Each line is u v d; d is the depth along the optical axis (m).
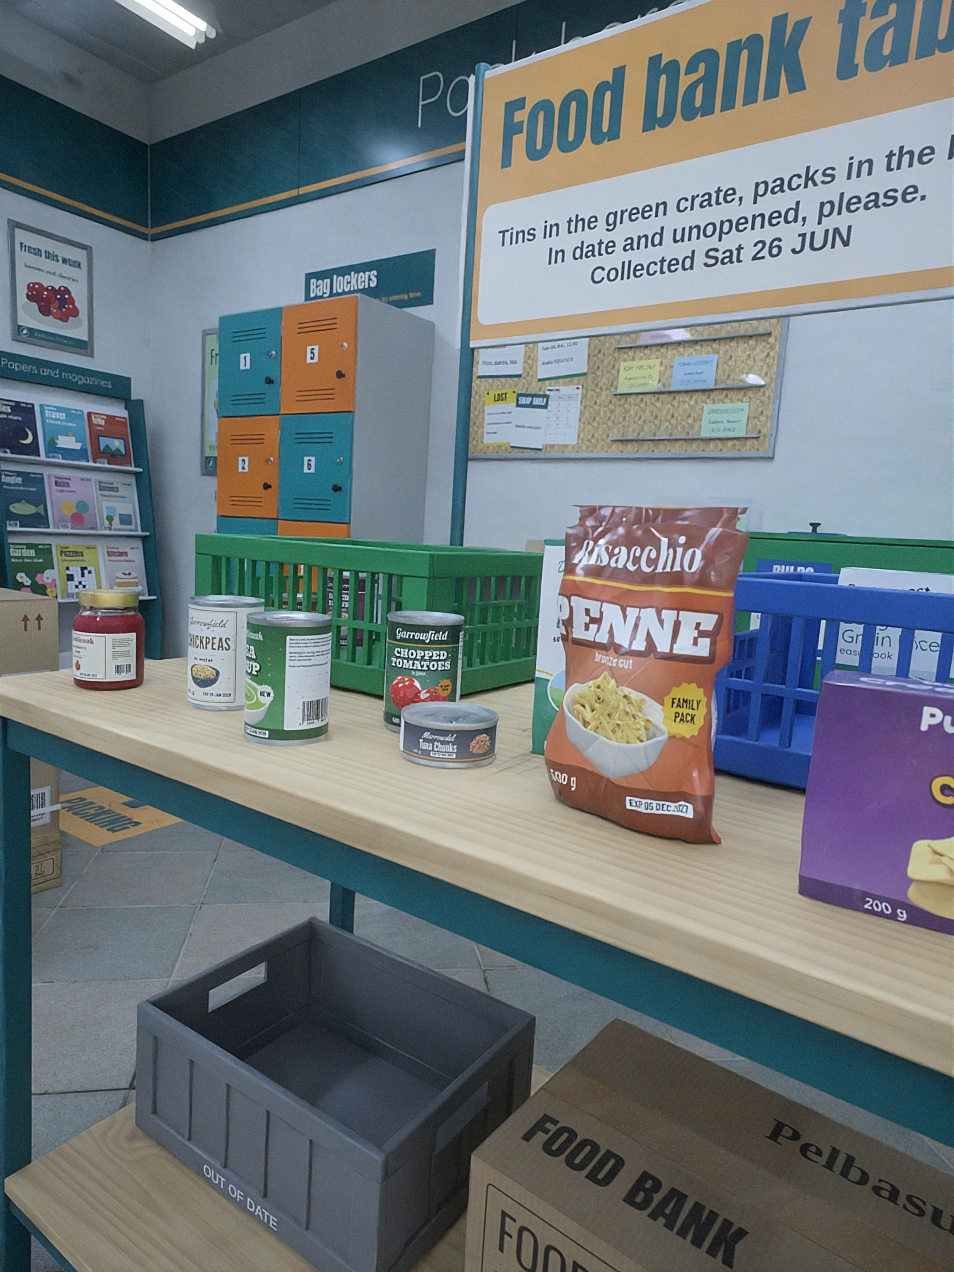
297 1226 0.864
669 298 1.012
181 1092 0.976
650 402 2.831
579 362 2.977
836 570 2.204
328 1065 1.153
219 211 4.081
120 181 4.266
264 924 1.958
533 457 3.116
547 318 1.114
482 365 3.227
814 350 2.527
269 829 0.637
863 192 0.880
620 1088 0.831
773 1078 1.510
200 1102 0.955
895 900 0.437
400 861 0.531
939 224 0.842
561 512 3.090
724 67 0.955
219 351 3.466
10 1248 0.969
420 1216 0.867
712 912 0.435
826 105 0.895
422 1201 0.867
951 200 0.835
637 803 0.535
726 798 0.630
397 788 0.607
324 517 3.175
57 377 4.091
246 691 0.713
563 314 1.099
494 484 3.259
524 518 3.188
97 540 4.231
